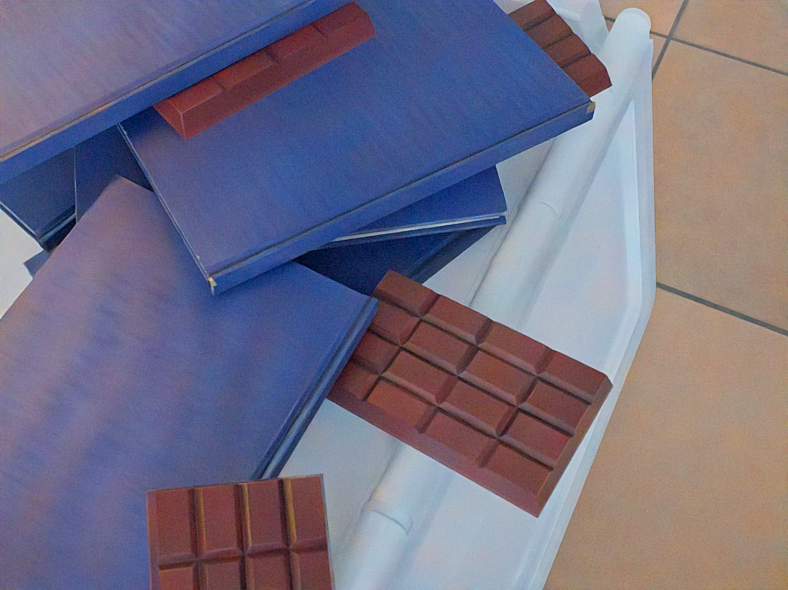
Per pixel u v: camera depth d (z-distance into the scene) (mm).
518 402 354
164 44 395
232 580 308
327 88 413
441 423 350
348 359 367
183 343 360
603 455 792
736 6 1076
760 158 959
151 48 393
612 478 782
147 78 384
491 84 415
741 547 750
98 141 417
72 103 375
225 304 368
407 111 405
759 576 738
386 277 390
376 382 364
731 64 1029
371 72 419
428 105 407
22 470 335
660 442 798
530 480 334
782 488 775
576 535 757
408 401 357
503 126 400
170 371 354
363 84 414
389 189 382
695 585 735
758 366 835
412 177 385
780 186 940
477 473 344
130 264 376
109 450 339
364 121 401
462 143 395
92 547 322
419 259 422
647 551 749
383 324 378
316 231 368
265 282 373
